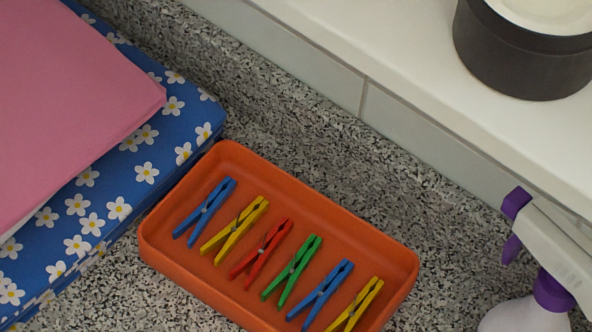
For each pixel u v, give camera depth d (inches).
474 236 39.45
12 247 38.62
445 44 24.51
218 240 40.36
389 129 40.02
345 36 24.47
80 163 39.02
